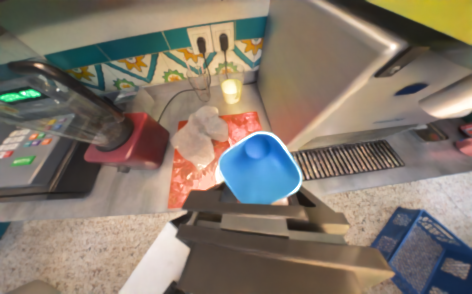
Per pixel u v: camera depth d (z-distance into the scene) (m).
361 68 0.120
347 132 0.266
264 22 0.392
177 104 0.569
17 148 0.327
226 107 0.534
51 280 0.890
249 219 0.066
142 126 0.336
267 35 0.354
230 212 0.070
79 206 0.370
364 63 0.116
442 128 0.405
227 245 0.055
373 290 0.749
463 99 0.098
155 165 0.389
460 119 0.416
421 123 0.265
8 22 0.305
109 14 0.328
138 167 0.353
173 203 0.355
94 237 1.031
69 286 0.868
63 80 0.149
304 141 0.293
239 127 0.472
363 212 0.977
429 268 0.769
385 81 0.123
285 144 0.334
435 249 0.813
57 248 1.001
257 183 0.131
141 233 1.029
